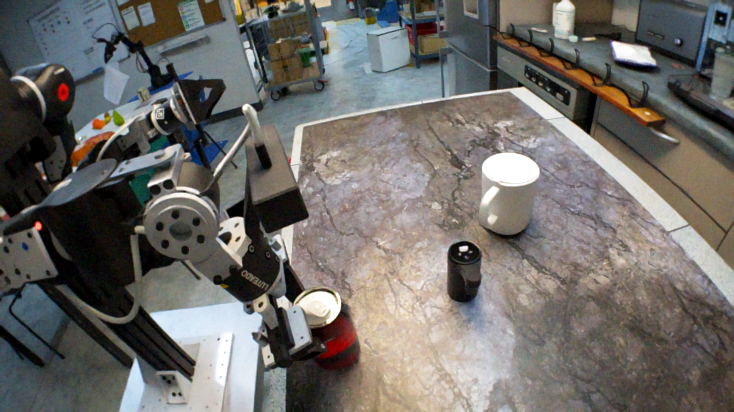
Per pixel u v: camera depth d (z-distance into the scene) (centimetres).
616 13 125.1
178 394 68.4
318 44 384.9
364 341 42.1
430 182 66.1
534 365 35.5
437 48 371.4
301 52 376.8
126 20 264.6
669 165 66.4
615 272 42.7
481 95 96.3
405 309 44.9
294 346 26.5
